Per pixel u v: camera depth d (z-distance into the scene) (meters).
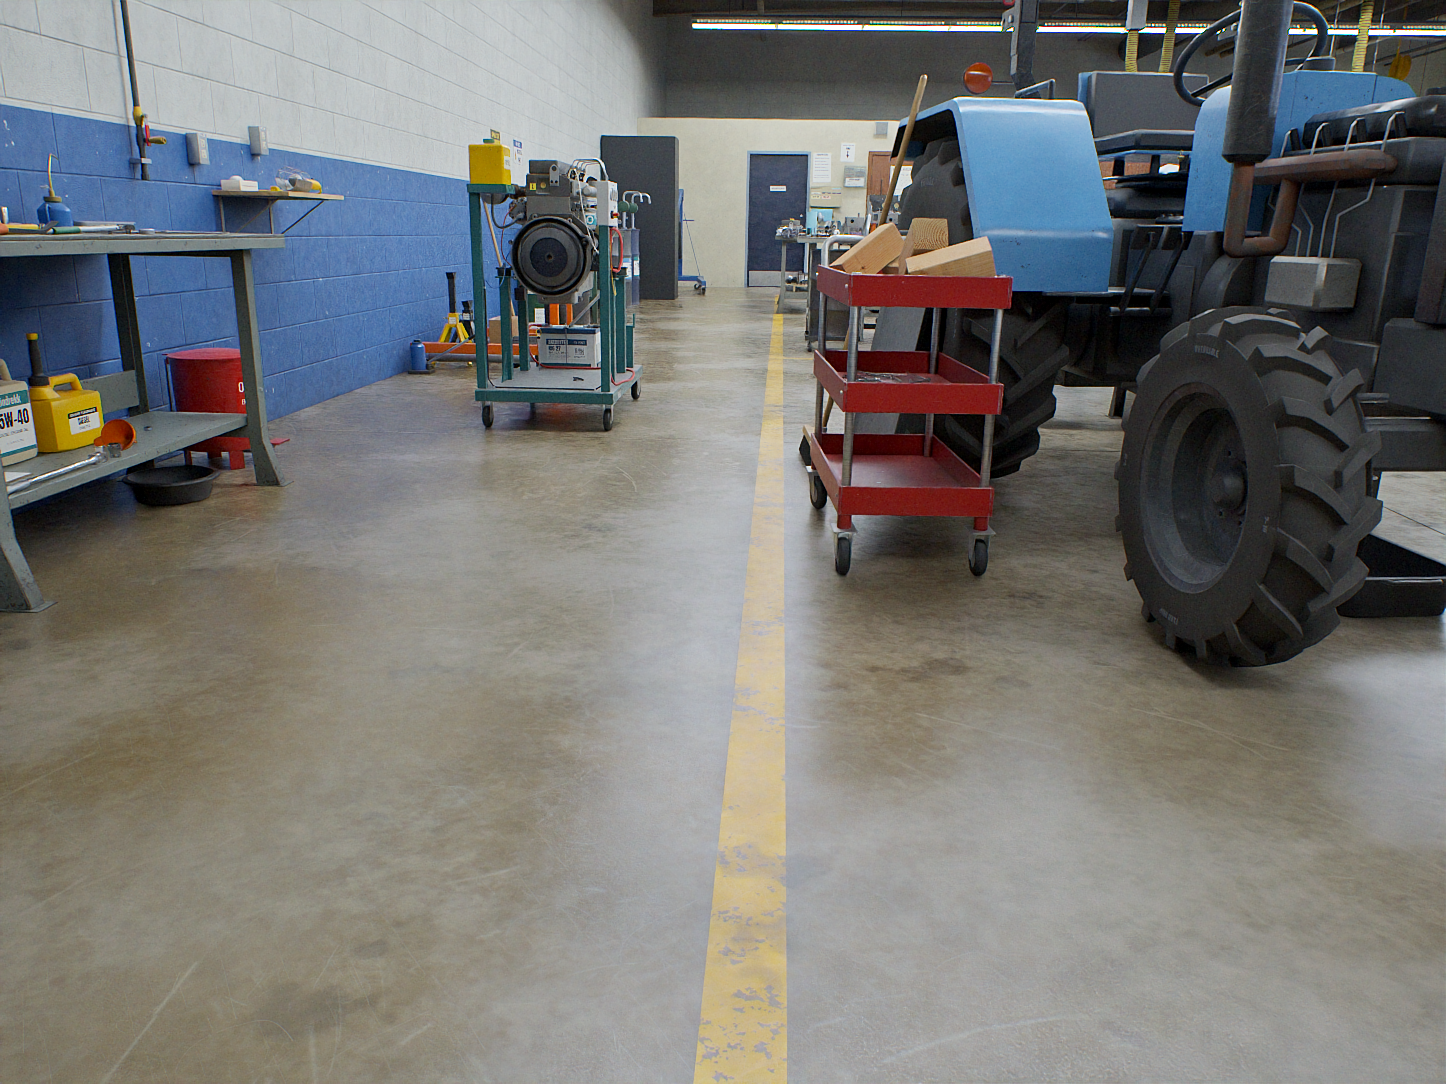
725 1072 1.152
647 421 5.050
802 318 11.247
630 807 1.677
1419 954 1.364
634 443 4.526
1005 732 1.953
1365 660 2.320
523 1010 1.238
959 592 2.714
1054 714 2.030
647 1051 1.180
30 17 3.255
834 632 2.427
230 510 3.360
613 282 4.884
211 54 4.284
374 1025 1.211
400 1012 1.231
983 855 1.564
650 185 13.437
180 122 4.079
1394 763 1.863
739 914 1.418
